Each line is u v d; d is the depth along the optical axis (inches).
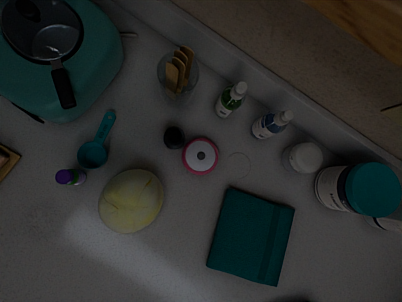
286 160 21.04
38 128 19.33
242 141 21.61
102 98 20.27
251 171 21.44
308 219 21.73
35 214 18.67
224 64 19.92
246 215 20.10
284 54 16.27
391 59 5.36
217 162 20.45
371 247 22.30
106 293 18.80
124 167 19.95
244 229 19.96
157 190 17.28
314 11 12.44
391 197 17.85
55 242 18.66
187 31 18.82
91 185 19.45
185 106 21.20
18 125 19.15
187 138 20.94
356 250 22.07
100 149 19.74
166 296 19.39
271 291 20.61
